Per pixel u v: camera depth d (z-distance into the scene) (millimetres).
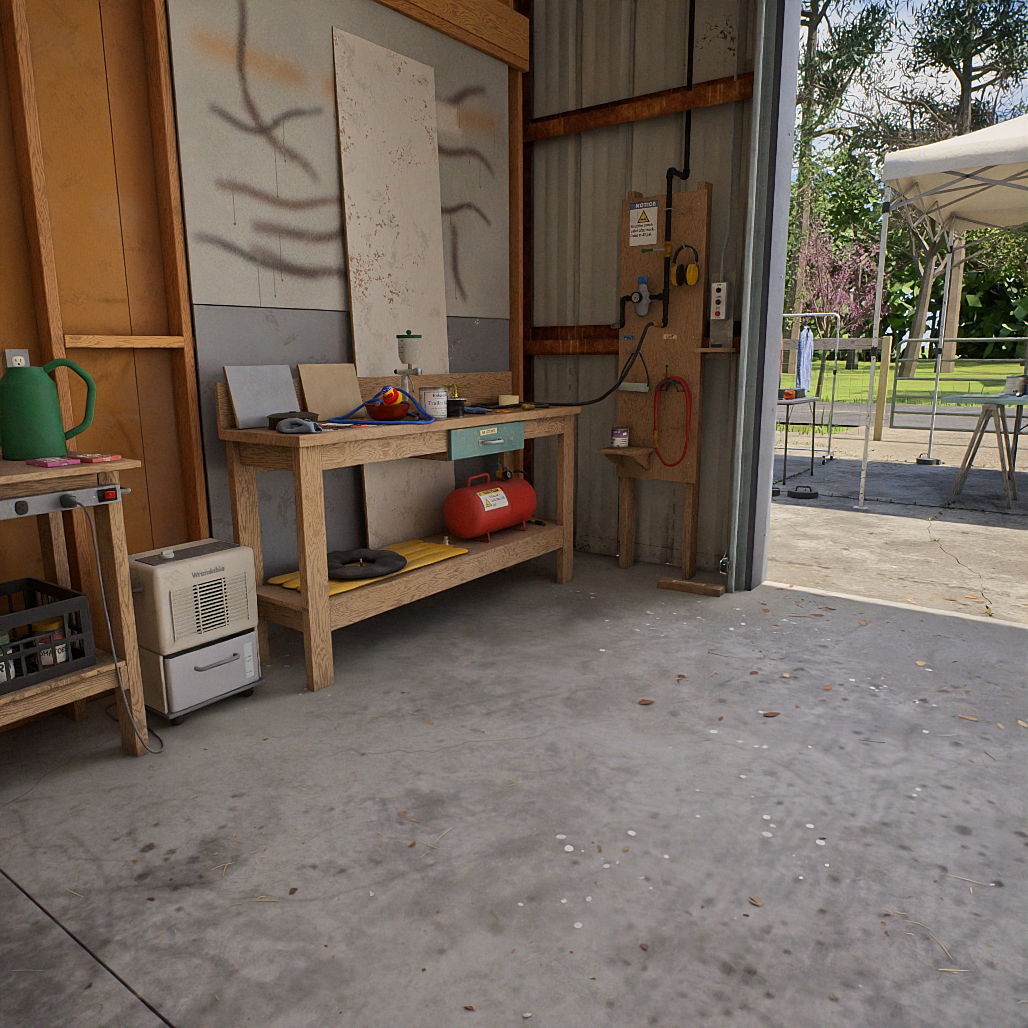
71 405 2536
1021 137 4809
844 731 2380
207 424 2824
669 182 3587
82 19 2420
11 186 2322
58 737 2373
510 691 2681
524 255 4432
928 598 3652
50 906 1641
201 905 1643
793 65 3420
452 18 3526
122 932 1566
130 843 1854
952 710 2512
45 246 2336
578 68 4089
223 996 1408
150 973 1461
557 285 4356
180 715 2414
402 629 3292
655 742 2323
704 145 3744
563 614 3461
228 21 2700
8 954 1507
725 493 4001
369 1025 1346
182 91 2600
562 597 3708
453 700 2615
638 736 2360
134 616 2404
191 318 2833
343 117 3121
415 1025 1345
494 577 4044
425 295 3578
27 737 2373
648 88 3859
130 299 2648
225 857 1801
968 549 4546
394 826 1918
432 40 3481
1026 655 2959
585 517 4505
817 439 10295
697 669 2856
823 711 2514
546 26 4127
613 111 3786
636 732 2385
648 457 3956
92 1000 1399
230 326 2851
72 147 2443
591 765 2196
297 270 3054
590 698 2623
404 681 2769
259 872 1749
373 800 2030
